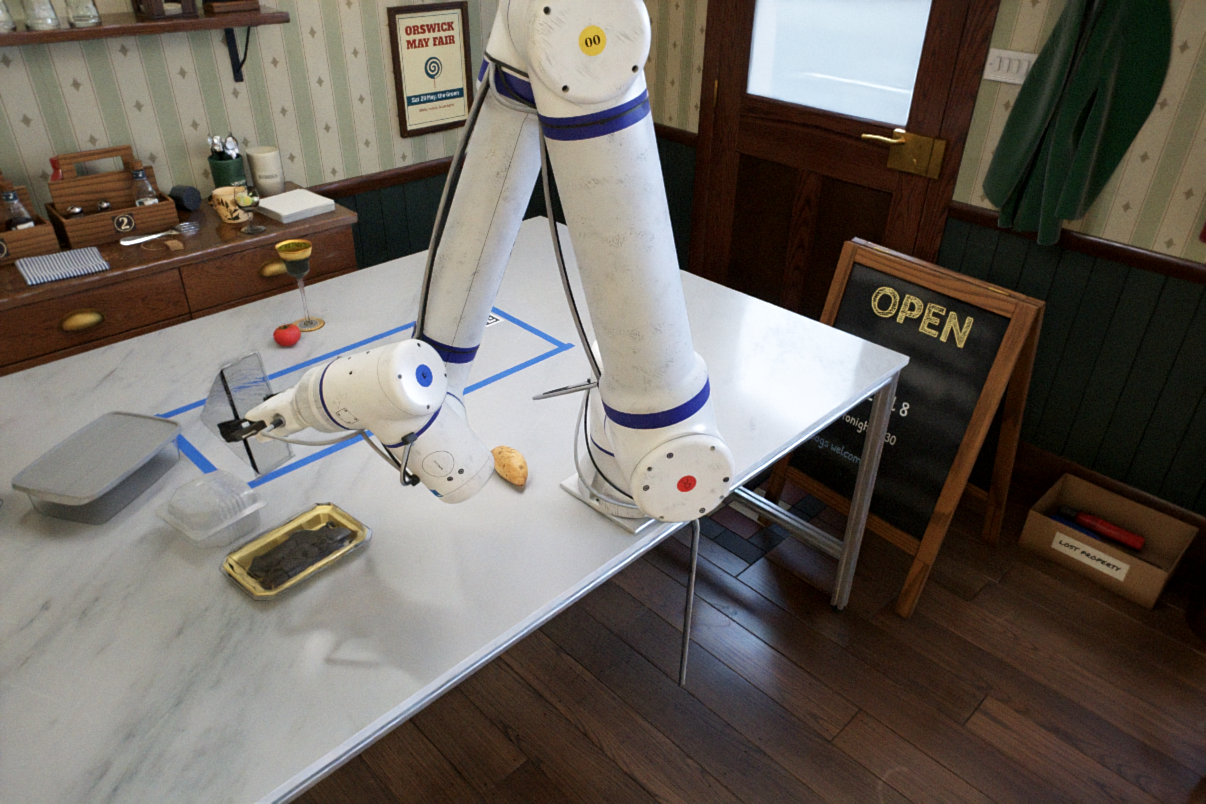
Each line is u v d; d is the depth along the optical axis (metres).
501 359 1.949
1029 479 2.920
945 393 2.249
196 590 1.312
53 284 1.987
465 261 1.172
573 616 2.377
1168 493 2.633
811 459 2.578
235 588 1.317
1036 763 2.019
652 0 3.365
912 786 1.959
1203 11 2.167
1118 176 2.425
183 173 2.476
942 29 2.605
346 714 1.126
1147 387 2.567
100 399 1.769
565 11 0.875
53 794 1.026
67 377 1.840
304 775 1.062
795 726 2.087
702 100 3.338
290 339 1.954
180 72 2.371
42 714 1.120
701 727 2.078
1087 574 2.547
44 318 1.999
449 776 1.953
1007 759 2.026
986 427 2.168
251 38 2.466
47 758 1.066
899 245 2.956
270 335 2.024
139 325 2.154
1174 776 2.002
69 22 2.061
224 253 2.219
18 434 1.656
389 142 2.899
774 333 2.090
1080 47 2.261
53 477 1.426
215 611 1.276
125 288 2.097
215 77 2.438
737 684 2.190
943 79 2.654
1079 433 2.761
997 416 2.359
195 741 1.089
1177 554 2.615
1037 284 2.688
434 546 1.406
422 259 2.438
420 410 1.075
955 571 2.567
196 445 1.637
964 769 2.000
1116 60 2.276
